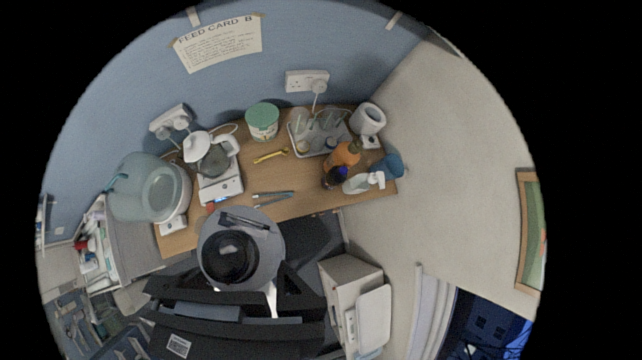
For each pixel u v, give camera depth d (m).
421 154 0.379
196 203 0.537
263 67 0.264
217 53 0.154
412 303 0.634
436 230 0.425
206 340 0.055
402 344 0.724
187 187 0.484
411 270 0.624
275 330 0.057
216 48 0.135
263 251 0.103
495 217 0.151
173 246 0.548
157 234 0.535
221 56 0.171
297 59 0.247
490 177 0.135
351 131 0.542
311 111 0.519
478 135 0.114
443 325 0.532
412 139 0.386
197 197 0.534
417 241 0.550
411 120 0.339
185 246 0.553
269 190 0.554
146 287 0.071
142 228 0.728
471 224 0.255
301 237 1.443
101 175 0.289
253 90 0.365
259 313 0.074
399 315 0.765
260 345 0.055
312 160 0.550
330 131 0.533
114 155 0.273
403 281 0.702
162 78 0.144
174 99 0.252
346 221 1.313
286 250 1.448
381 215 0.789
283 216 0.569
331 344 1.634
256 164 0.537
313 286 1.512
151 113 0.244
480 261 0.229
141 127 0.268
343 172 0.402
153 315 0.058
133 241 0.629
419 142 0.361
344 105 0.521
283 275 0.111
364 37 0.118
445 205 0.353
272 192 0.555
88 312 0.627
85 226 0.379
